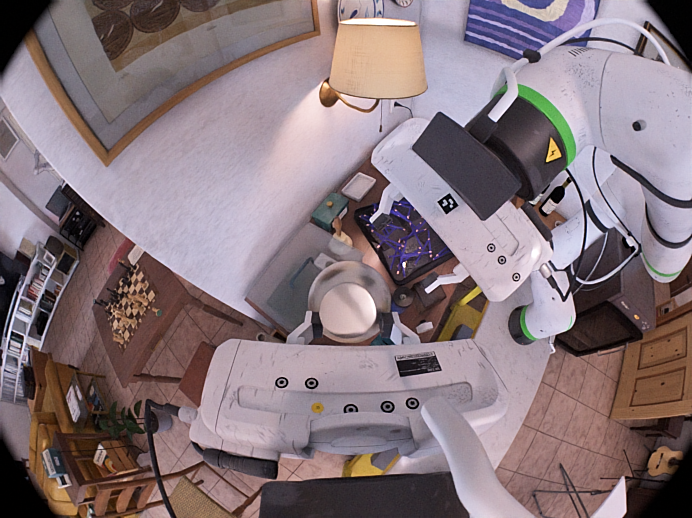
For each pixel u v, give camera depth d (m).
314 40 0.431
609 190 0.291
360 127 0.871
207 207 0.478
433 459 0.517
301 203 0.816
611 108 0.070
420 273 0.748
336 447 0.103
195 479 0.906
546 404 1.036
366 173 0.984
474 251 0.190
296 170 0.696
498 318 0.715
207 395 0.105
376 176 0.972
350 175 1.024
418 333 0.667
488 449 0.503
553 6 0.272
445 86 0.967
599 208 0.258
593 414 0.865
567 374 1.100
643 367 0.683
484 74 0.780
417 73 0.405
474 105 0.957
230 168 0.481
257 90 0.413
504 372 0.624
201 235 0.500
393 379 0.128
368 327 0.173
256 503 0.866
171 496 0.534
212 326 1.478
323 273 0.219
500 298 0.181
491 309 0.733
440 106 1.089
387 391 0.121
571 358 1.149
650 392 0.472
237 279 0.704
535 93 0.119
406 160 0.215
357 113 0.796
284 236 0.828
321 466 1.030
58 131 0.112
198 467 0.777
